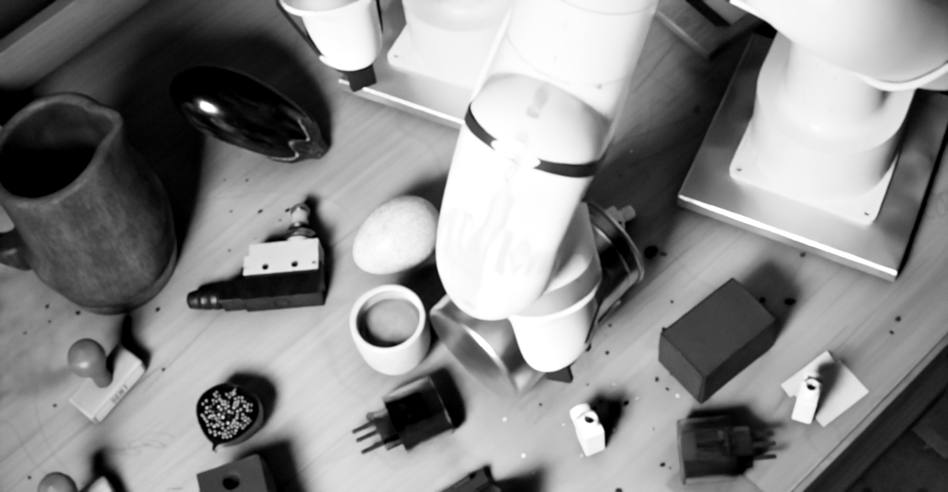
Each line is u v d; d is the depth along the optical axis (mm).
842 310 1021
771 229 1048
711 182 1076
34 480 1006
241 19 1243
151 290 1069
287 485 986
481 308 794
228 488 948
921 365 992
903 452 1881
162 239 1041
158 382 1043
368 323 1005
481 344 933
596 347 1025
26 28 1186
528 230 736
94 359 981
